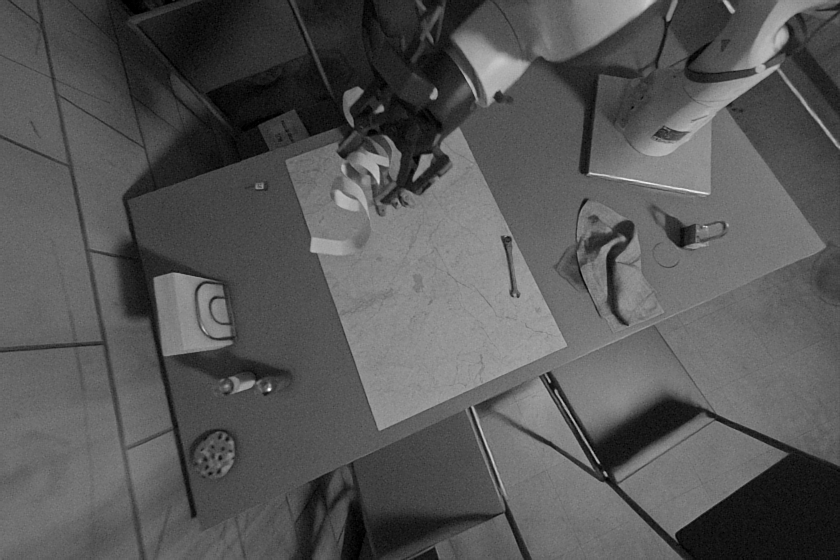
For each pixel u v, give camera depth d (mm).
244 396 591
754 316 1364
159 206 673
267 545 717
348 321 620
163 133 957
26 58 613
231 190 683
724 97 531
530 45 273
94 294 556
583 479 1222
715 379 1306
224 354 608
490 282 639
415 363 603
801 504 604
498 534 1181
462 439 841
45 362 450
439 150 322
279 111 1447
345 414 585
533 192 686
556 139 715
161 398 601
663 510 1202
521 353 608
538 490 1213
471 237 660
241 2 750
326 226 663
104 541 436
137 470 511
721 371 1314
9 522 361
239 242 657
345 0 1726
